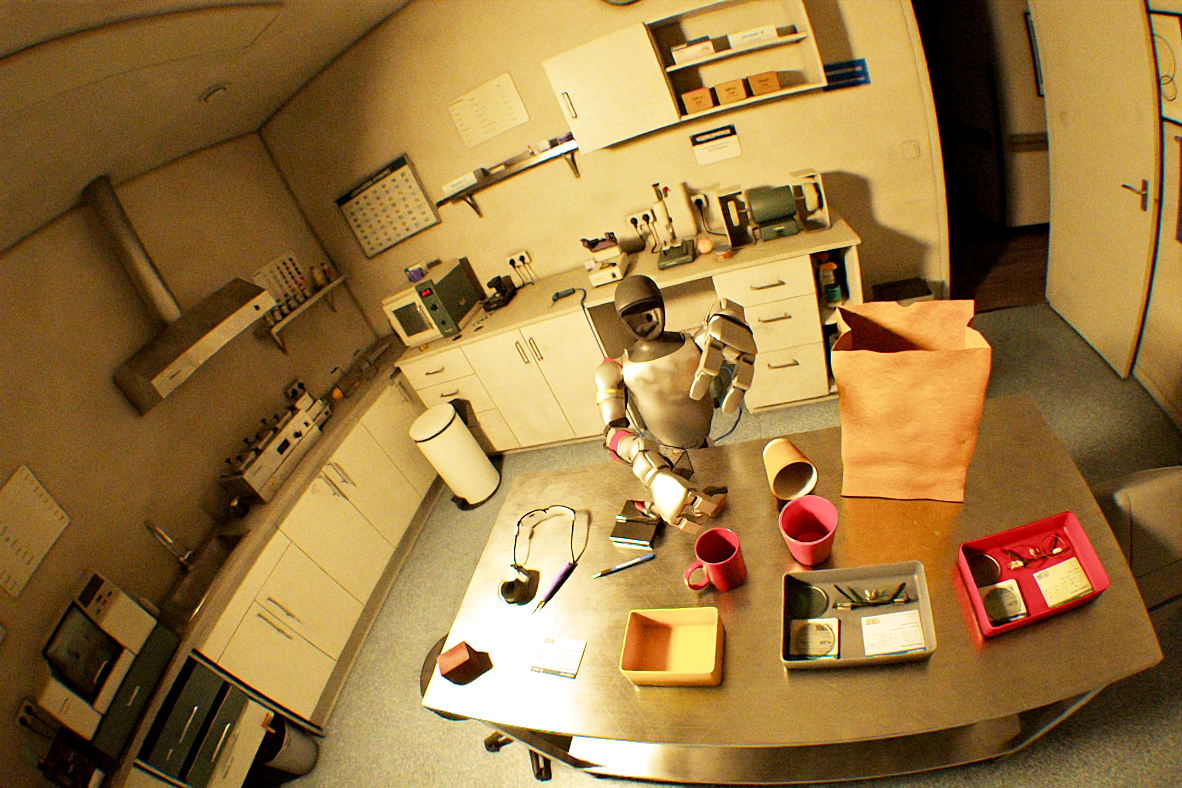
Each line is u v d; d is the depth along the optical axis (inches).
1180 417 43.85
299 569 75.86
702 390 27.50
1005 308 90.57
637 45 65.00
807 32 58.17
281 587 71.29
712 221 95.13
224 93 60.23
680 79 76.31
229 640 58.80
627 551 39.07
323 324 115.02
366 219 108.15
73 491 50.25
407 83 84.08
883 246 89.08
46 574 41.60
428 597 92.49
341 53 79.30
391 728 68.79
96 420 56.60
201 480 77.44
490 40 76.39
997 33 75.09
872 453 30.35
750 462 41.55
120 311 62.27
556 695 30.61
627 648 29.60
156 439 68.84
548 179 95.61
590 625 34.54
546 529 44.82
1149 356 51.95
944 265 86.94
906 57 62.18
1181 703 20.88
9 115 16.05
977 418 24.44
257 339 95.10
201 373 80.39
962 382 23.48
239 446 87.60
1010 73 81.41
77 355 53.17
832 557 30.98
